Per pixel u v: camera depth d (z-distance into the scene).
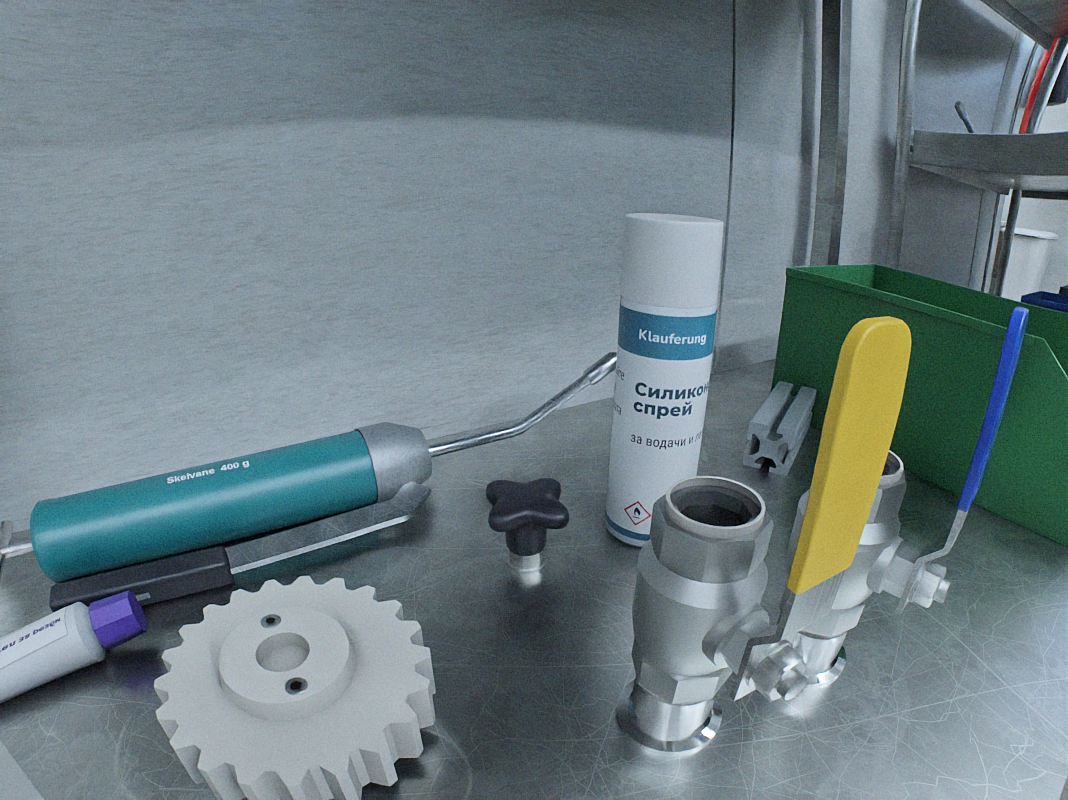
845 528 0.152
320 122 0.401
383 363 0.499
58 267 0.330
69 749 0.200
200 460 0.438
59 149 0.305
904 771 0.199
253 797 0.172
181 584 0.299
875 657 0.267
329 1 0.366
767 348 0.777
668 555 0.198
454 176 0.474
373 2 0.383
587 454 0.497
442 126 0.453
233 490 0.344
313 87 0.388
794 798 0.196
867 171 0.790
